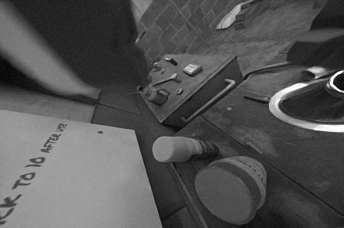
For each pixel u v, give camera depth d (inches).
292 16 46.07
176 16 66.61
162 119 18.06
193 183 9.72
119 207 4.52
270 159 8.50
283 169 7.83
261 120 10.04
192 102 17.45
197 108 19.35
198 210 7.48
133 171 6.46
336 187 6.20
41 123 5.93
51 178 4.14
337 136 6.94
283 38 44.40
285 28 45.75
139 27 63.52
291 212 6.82
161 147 6.73
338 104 5.81
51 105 9.33
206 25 77.09
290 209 6.89
